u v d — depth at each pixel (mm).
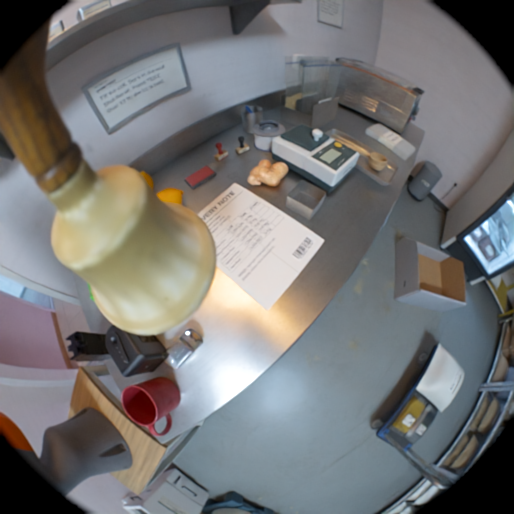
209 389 294
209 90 484
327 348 1026
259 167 475
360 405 814
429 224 1324
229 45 368
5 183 156
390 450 547
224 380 301
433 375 597
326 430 769
